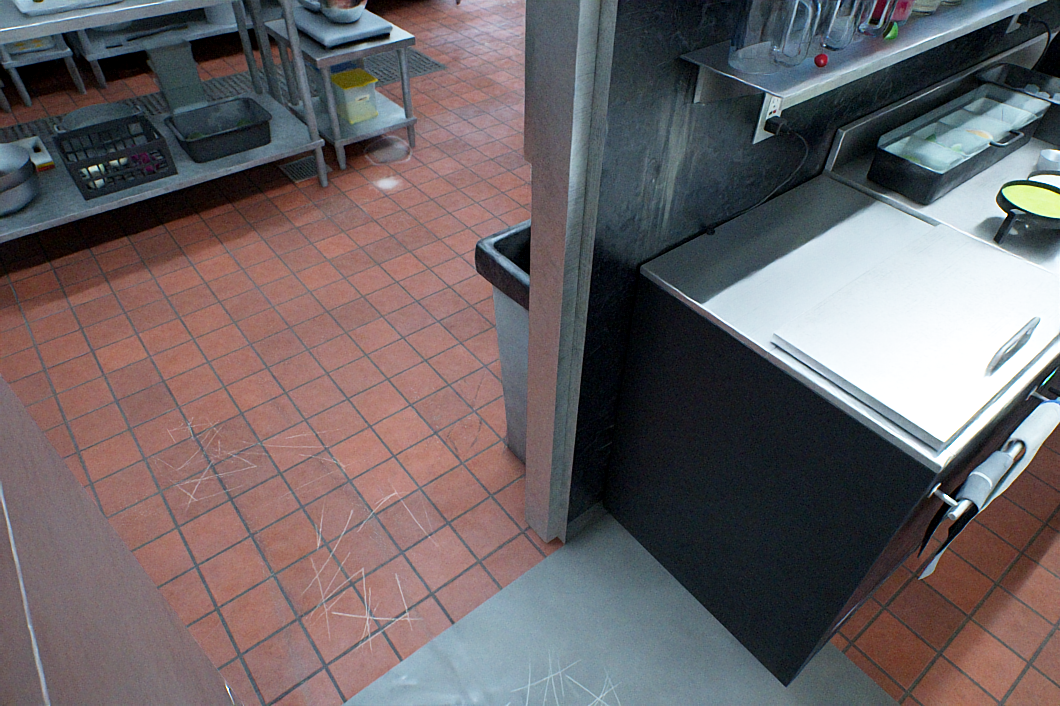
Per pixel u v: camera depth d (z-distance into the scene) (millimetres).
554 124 1097
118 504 1973
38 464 752
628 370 1528
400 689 1618
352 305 2643
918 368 1111
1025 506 2027
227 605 1760
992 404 1088
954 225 1447
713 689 1631
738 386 1266
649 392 1500
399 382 2348
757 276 1323
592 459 1712
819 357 1126
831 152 1587
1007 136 1586
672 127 1171
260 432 2177
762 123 1333
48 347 2442
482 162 3488
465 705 1595
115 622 745
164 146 2777
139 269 2784
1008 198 1400
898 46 1125
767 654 1570
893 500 1093
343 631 1716
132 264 2807
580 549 1896
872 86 1550
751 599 1527
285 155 3049
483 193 3267
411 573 1834
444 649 1688
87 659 589
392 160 3486
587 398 1518
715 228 1443
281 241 2946
